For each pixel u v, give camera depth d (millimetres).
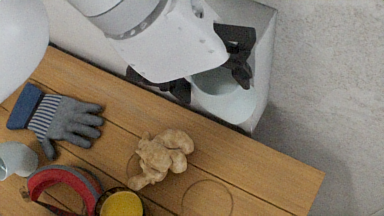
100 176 699
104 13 275
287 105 720
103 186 688
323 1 438
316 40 510
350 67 516
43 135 738
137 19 286
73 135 724
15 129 771
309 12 469
